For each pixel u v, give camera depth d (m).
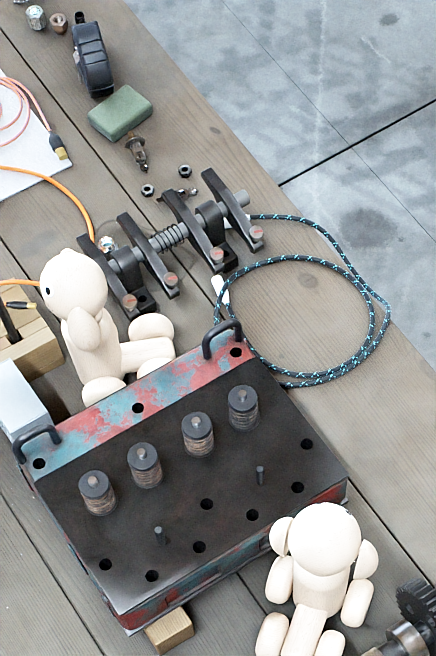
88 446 0.863
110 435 0.866
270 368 0.994
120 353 0.949
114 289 0.969
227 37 2.246
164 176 1.086
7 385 0.900
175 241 0.992
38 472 0.853
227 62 2.219
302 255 1.040
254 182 1.083
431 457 0.959
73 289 0.830
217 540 0.829
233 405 0.838
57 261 0.833
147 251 0.978
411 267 2.016
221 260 0.978
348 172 2.106
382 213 2.066
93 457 0.858
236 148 1.100
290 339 1.009
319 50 2.230
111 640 0.893
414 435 0.968
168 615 0.864
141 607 0.815
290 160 2.118
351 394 0.985
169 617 0.863
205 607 0.904
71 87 1.133
